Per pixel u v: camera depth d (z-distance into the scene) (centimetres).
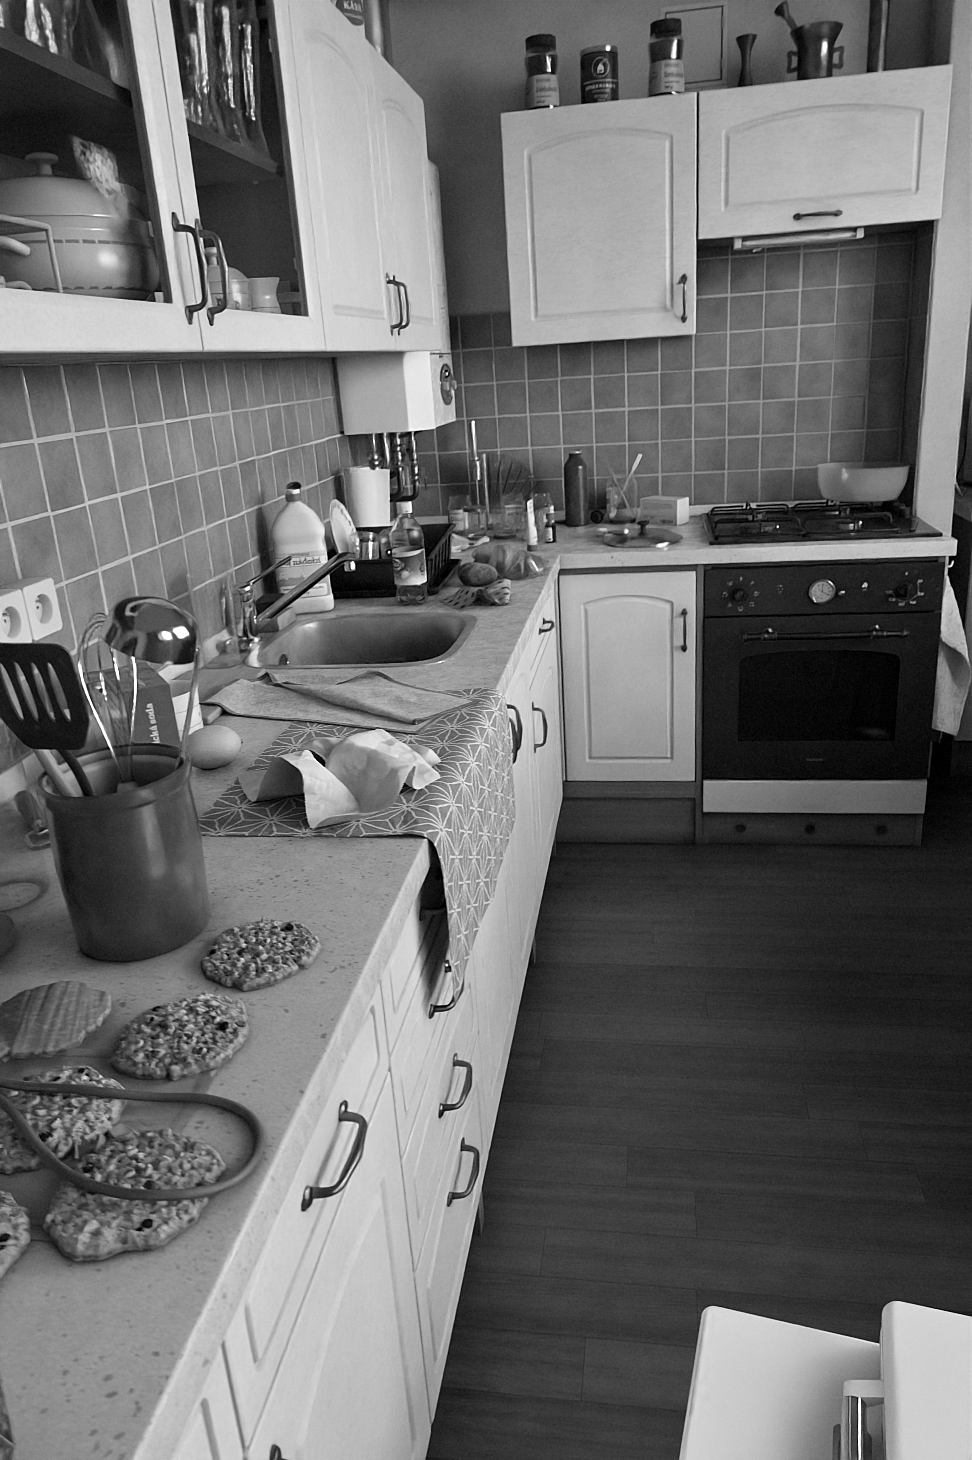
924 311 276.4
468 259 304.7
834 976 230.1
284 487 235.8
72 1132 70.4
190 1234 62.9
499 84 288.0
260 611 209.0
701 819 292.0
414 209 235.2
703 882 274.3
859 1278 156.0
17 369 137.4
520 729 184.5
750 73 260.5
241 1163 68.3
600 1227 168.2
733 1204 171.0
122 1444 50.7
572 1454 133.8
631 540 273.6
